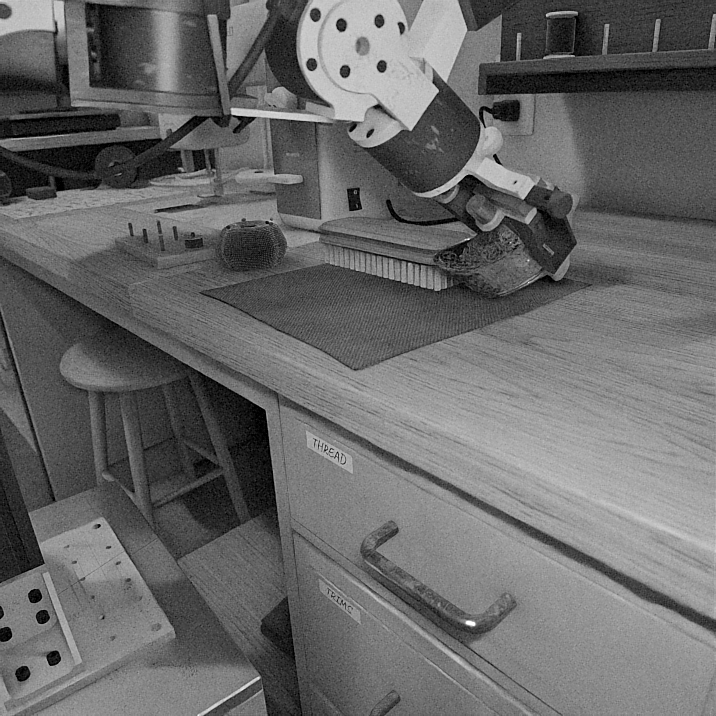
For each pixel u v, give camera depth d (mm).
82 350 1183
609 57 577
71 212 959
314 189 684
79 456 1384
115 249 686
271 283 526
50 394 1300
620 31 601
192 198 1041
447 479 296
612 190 806
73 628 511
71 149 1296
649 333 390
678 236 645
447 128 312
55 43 240
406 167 325
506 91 715
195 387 1218
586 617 290
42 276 891
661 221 721
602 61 583
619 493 236
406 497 369
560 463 257
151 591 563
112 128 1378
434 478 347
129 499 699
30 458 1668
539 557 301
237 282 537
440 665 400
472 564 342
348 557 448
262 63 703
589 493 237
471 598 351
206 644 505
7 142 1187
